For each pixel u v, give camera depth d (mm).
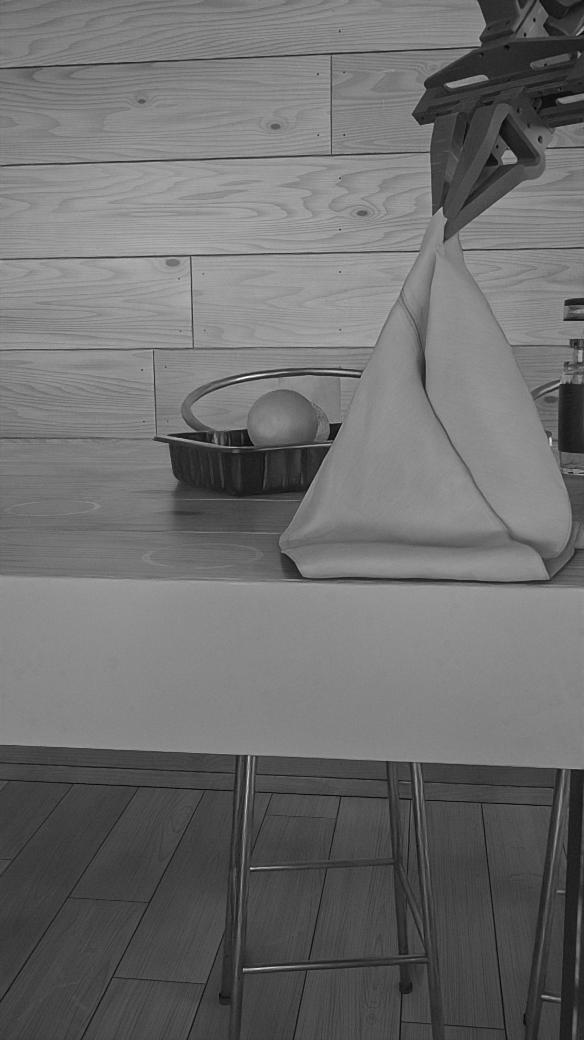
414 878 2252
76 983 1896
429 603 536
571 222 2329
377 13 2298
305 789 2665
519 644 534
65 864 2326
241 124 2379
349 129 2351
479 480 603
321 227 2400
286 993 1862
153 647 560
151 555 614
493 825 2492
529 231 2344
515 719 542
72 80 2409
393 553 539
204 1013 1809
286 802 2625
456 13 2277
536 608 530
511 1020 1783
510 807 2586
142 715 569
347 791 2651
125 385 2528
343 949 1994
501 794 2600
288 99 2356
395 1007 1820
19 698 576
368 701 550
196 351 2491
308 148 2370
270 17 2328
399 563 534
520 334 2388
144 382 2520
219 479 842
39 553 622
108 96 2405
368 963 1500
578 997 902
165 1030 1766
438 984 1511
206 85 2373
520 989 1867
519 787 2591
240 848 1466
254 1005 1829
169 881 2249
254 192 2405
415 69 2310
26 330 2533
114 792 2692
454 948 1994
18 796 2673
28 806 2616
